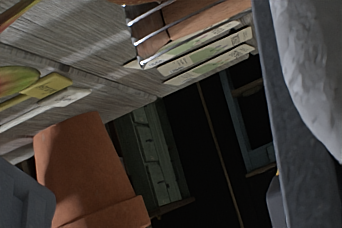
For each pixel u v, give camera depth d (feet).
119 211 3.106
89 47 2.230
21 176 0.287
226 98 21.359
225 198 22.841
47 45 2.030
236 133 21.276
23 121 2.859
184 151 23.115
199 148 23.034
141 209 3.205
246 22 2.811
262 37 0.168
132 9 1.854
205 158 22.990
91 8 1.880
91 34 2.105
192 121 23.099
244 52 3.331
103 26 2.078
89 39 2.146
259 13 0.172
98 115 3.293
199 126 23.055
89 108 3.163
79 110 3.114
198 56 2.957
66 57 2.230
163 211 18.327
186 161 23.094
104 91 2.949
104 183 3.141
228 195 22.827
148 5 1.955
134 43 1.751
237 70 22.898
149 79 3.097
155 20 1.969
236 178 22.798
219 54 3.203
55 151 3.162
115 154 3.264
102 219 3.072
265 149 21.114
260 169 21.024
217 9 1.987
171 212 23.127
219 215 22.857
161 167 19.758
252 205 22.685
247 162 21.194
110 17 2.023
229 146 22.868
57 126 3.178
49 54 2.123
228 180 22.424
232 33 2.947
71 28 1.972
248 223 22.689
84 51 2.250
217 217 22.867
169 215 23.135
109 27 2.113
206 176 22.974
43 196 0.292
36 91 2.406
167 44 2.568
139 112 19.115
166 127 22.996
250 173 21.071
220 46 2.948
